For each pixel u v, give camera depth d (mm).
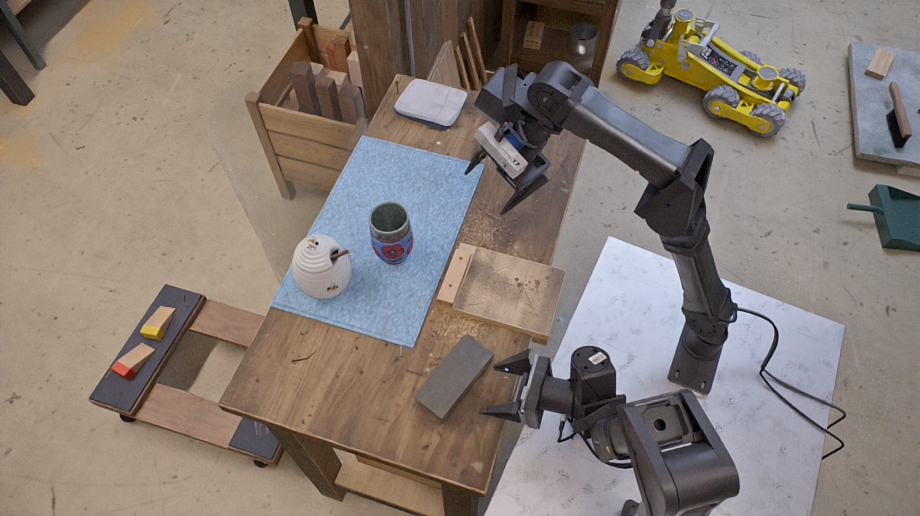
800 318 1238
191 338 2091
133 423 1939
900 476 1842
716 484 685
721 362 1189
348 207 1374
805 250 2261
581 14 2636
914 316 2118
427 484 1654
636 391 1160
